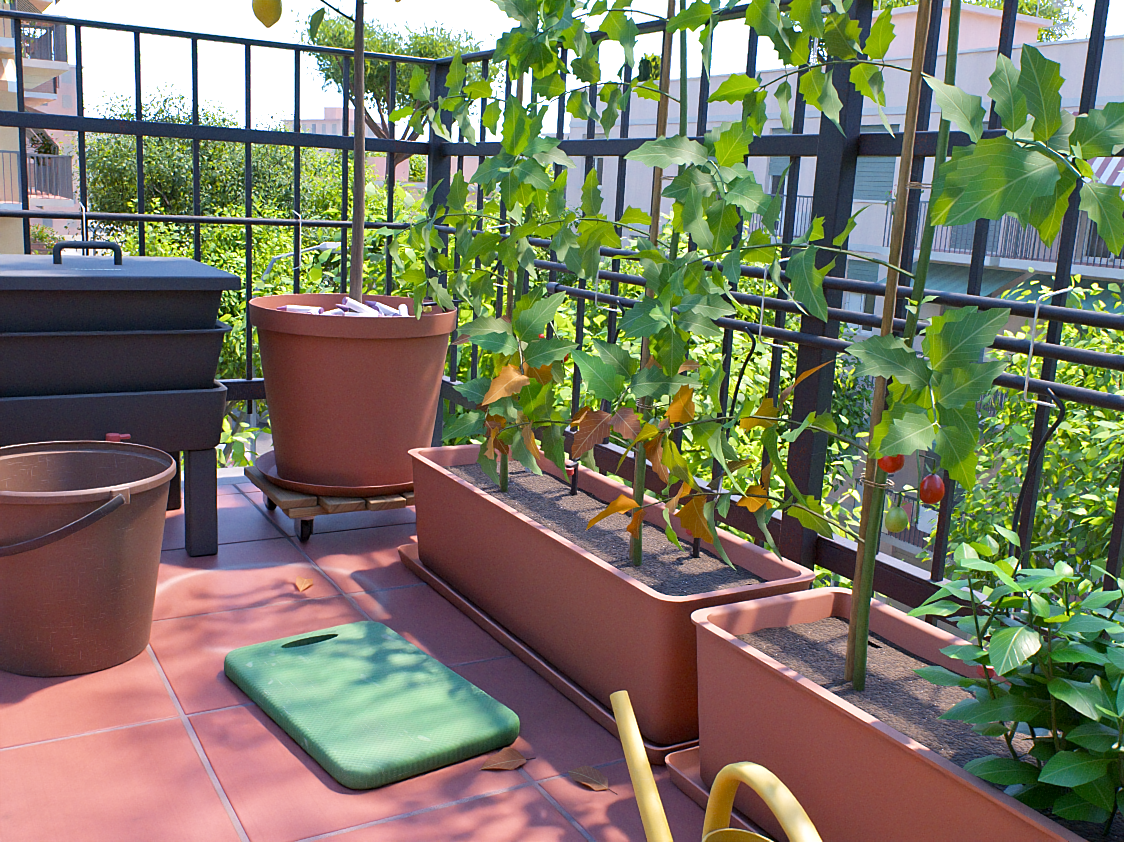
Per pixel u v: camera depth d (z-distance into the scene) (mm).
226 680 1516
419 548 1987
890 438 852
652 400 1483
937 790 969
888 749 1016
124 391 1870
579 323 2104
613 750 1383
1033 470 1262
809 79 1159
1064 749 924
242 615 1742
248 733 1376
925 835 989
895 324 1355
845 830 1082
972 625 961
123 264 2003
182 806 1210
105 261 2046
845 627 1340
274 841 1156
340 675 1486
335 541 2122
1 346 1749
